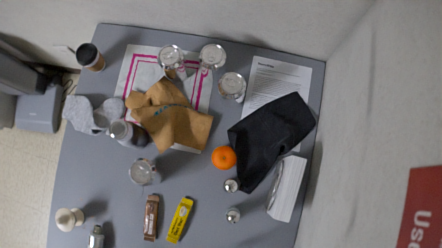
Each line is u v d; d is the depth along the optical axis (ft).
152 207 2.531
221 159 2.525
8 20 3.036
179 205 2.543
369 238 1.257
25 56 4.693
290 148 2.577
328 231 1.830
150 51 2.812
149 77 2.773
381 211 1.217
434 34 0.993
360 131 1.685
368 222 1.315
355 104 1.850
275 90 2.763
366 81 1.717
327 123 2.428
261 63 2.801
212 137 2.695
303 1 1.946
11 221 4.838
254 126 2.703
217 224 2.580
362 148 1.606
